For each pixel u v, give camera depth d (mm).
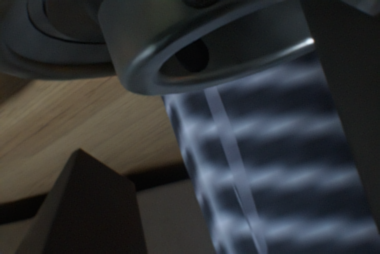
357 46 72
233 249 255
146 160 521
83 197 99
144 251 103
